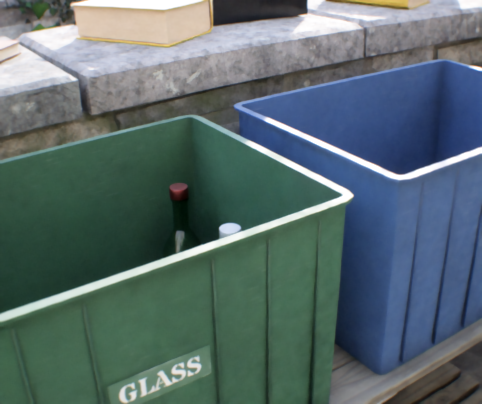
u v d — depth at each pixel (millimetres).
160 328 715
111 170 1044
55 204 1008
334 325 892
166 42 1157
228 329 776
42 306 613
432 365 1036
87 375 682
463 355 1830
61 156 987
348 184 945
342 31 1287
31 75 1024
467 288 1063
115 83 1056
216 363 784
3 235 975
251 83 1230
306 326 856
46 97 998
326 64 1294
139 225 1108
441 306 1024
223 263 732
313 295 840
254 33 1240
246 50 1176
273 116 1191
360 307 1003
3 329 604
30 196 980
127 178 1065
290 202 915
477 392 1576
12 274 1004
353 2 1530
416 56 1455
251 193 995
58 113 1020
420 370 1021
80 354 667
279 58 1224
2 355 614
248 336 800
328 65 1327
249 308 783
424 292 989
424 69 1377
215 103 1201
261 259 763
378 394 975
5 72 1050
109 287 647
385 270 929
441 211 935
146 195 1096
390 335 980
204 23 1241
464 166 928
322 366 910
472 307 1098
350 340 1050
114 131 1112
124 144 1041
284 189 919
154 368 731
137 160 1064
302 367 885
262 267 769
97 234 1068
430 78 1398
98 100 1050
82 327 656
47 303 617
